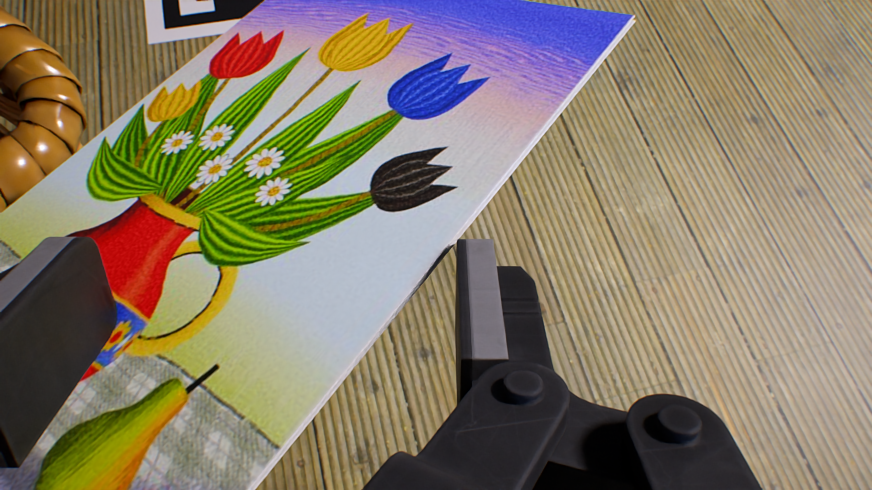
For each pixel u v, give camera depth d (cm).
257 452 10.6
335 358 11.3
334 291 12.3
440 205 13.1
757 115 31.0
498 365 8.9
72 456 11.5
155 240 14.6
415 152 14.3
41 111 20.6
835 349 25.5
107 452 11.3
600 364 24.7
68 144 20.9
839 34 33.9
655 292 26.2
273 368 11.6
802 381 24.8
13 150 19.9
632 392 24.2
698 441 7.8
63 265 11.4
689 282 26.5
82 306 12.0
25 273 11.0
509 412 8.2
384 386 23.8
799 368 25.1
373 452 22.7
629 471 7.9
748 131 30.5
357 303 12.0
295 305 12.4
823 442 23.8
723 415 24.0
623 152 29.5
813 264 27.3
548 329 25.2
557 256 26.7
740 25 33.8
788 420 24.1
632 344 25.1
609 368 24.6
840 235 28.1
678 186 28.8
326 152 15.1
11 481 11.4
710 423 8.0
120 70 29.9
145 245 14.6
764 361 25.1
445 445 7.7
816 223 28.3
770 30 33.8
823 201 28.9
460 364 9.4
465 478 7.2
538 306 11.0
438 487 6.6
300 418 10.8
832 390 24.7
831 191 29.1
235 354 12.0
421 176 13.8
